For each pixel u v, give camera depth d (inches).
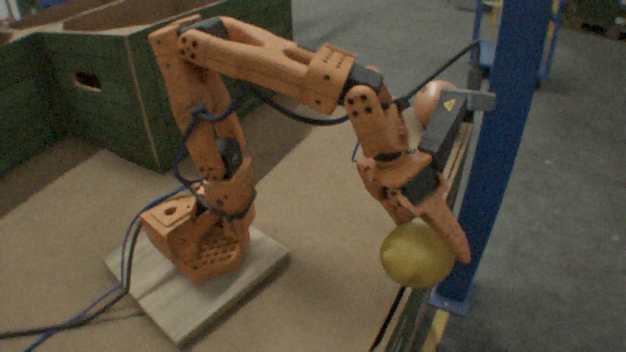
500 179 30.75
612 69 105.09
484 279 43.08
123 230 18.71
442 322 38.75
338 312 14.59
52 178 22.79
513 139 28.39
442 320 38.96
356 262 16.69
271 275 16.26
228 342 13.58
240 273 15.71
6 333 12.89
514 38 24.48
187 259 15.24
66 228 18.81
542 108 80.10
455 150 23.79
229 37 12.36
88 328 13.80
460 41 121.71
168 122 21.99
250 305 14.99
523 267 43.94
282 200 20.39
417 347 36.58
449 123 11.68
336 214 19.34
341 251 17.27
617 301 37.46
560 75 97.93
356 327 13.99
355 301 14.99
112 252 16.71
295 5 172.62
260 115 28.56
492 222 33.29
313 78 10.61
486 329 37.43
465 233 35.50
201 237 15.92
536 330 36.36
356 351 13.14
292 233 18.34
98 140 25.19
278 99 30.76
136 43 18.37
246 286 15.20
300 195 20.68
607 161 61.90
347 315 14.46
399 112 12.62
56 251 17.37
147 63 19.40
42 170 23.64
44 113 25.21
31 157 25.06
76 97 23.87
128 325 14.06
